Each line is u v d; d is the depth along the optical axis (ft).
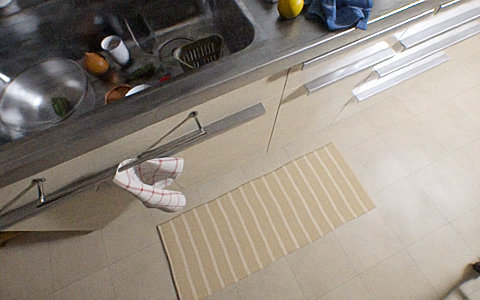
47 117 2.100
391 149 4.131
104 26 2.199
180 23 2.506
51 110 2.138
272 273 3.451
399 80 3.256
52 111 2.136
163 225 3.779
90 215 2.704
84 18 2.066
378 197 3.812
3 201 1.659
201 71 1.492
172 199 2.316
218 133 2.051
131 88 2.186
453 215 3.647
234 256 3.557
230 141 2.628
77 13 2.010
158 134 1.806
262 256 3.532
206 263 3.536
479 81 4.605
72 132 1.360
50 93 2.146
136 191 1.794
